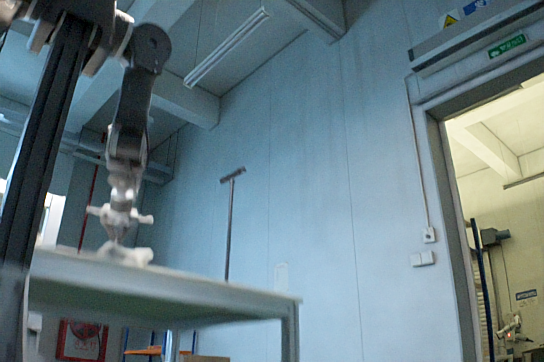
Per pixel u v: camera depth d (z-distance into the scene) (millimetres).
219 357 3823
